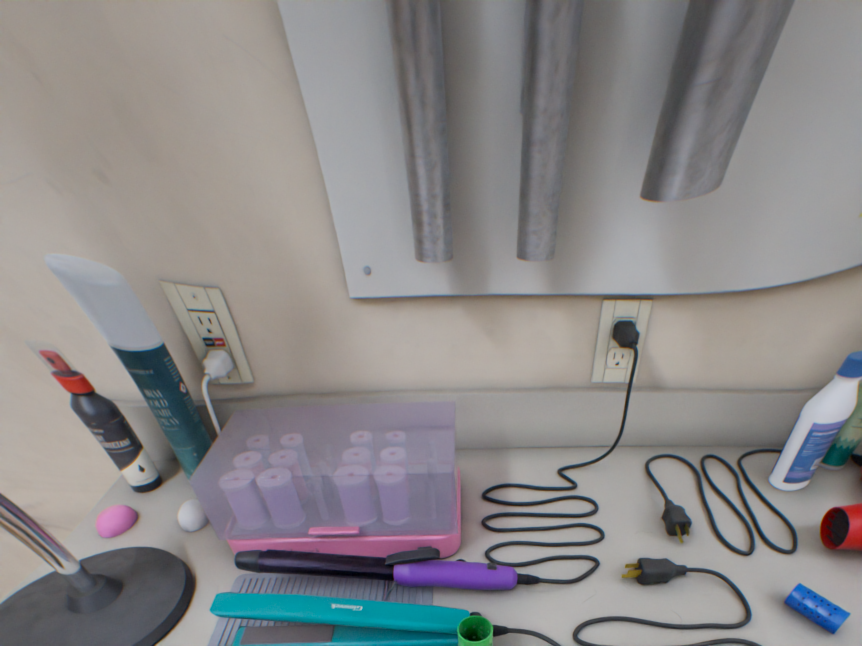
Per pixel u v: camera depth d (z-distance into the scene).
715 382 0.724
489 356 0.690
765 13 0.437
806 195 0.573
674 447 0.788
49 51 0.536
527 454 0.774
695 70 0.448
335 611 0.479
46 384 0.710
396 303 0.632
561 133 0.470
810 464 0.676
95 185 0.573
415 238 0.518
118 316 0.563
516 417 0.746
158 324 0.645
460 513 0.645
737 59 0.442
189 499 0.705
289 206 0.560
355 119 0.511
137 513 0.685
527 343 0.678
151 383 0.610
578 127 0.517
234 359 0.673
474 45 0.492
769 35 0.445
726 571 0.599
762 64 0.453
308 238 0.577
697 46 0.445
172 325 0.645
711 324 0.661
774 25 0.444
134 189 0.569
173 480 0.739
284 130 0.530
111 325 0.567
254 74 0.517
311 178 0.546
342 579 0.590
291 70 0.513
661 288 0.612
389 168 0.528
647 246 0.580
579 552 0.623
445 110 0.471
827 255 0.609
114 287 0.554
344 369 0.697
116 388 0.706
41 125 0.560
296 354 0.676
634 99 0.513
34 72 0.545
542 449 0.784
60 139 0.562
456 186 0.536
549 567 0.605
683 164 0.466
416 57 0.445
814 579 0.590
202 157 0.547
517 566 0.604
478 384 0.722
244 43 0.511
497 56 0.494
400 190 0.537
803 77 0.530
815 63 0.528
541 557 0.617
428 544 0.591
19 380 0.711
